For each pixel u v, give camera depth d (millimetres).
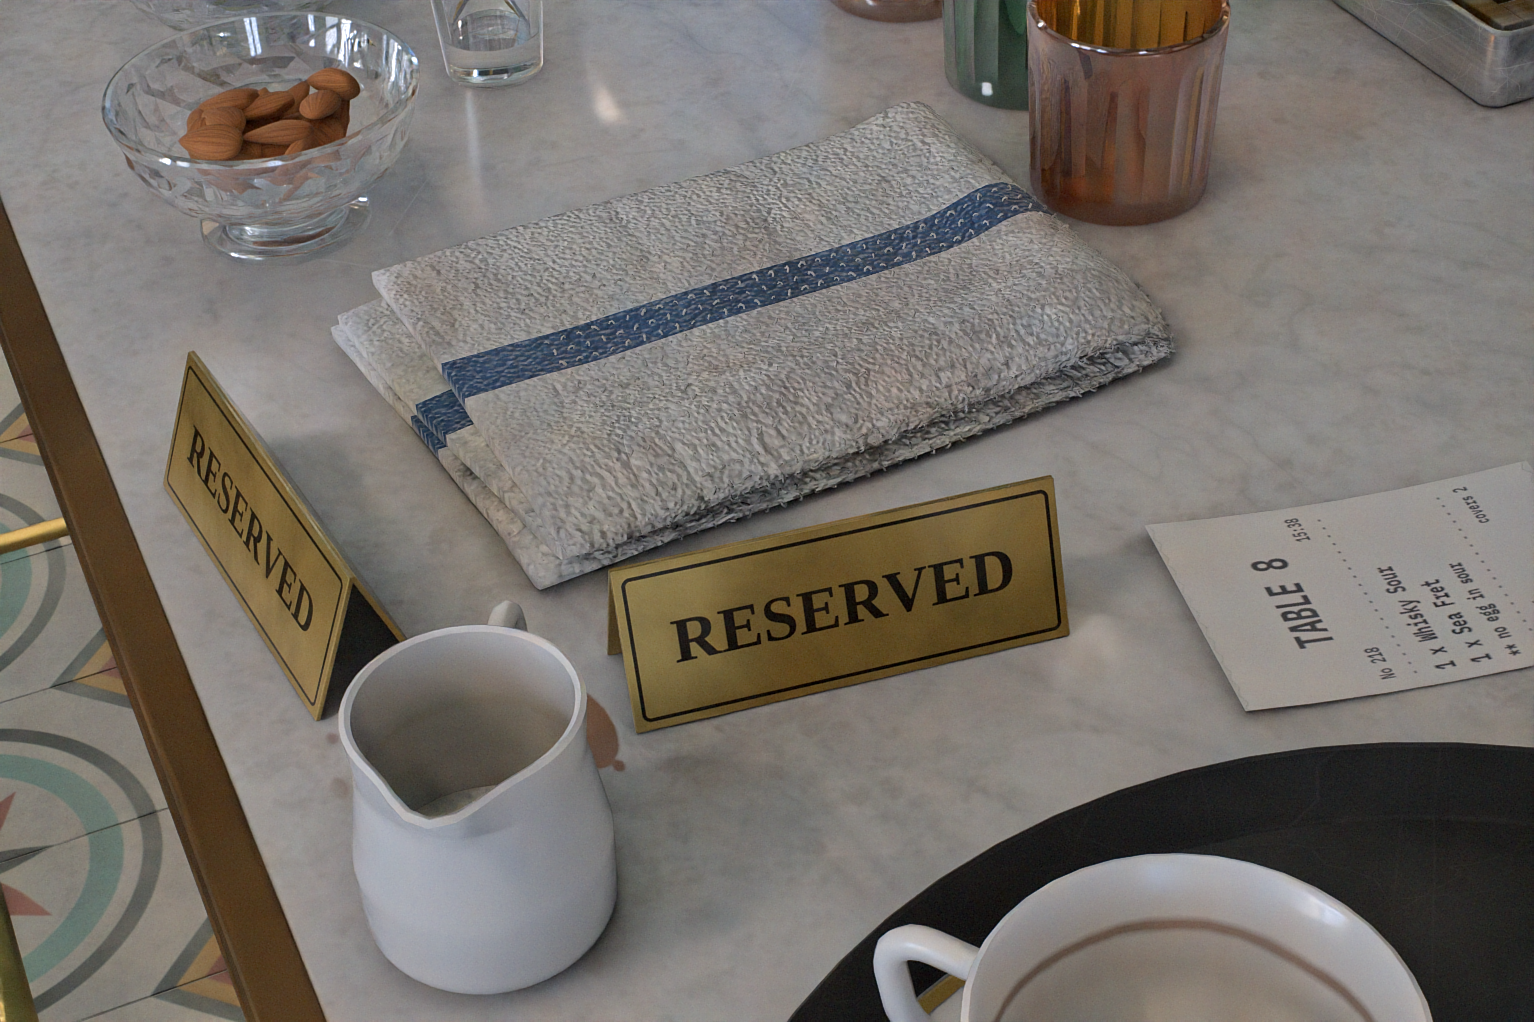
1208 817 590
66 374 768
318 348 775
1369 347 754
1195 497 700
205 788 621
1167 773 614
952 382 719
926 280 757
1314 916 493
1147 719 629
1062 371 738
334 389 757
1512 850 585
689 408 707
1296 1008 507
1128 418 730
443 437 711
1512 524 682
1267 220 813
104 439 741
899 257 766
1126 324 735
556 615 670
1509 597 659
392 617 672
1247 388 740
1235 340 760
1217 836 591
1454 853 585
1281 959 504
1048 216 782
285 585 651
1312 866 583
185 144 797
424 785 590
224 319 790
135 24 954
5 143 885
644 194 798
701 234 779
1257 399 735
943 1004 534
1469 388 736
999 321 732
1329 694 631
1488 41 850
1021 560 645
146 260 819
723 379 717
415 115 890
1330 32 914
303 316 790
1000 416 725
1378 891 577
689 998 563
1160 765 616
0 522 2414
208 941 1975
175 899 2012
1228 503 697
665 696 630
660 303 753
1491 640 646
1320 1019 503
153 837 2068
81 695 2211
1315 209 818
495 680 570
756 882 590
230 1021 1909
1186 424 727
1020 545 644
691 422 702
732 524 698
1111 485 705
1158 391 740
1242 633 650
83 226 838
